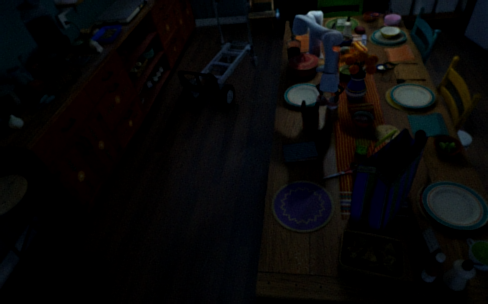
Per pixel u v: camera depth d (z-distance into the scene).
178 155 2.900
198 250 2.194
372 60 1.704
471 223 1.274
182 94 3.610
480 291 1.117
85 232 2.424
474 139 2.583
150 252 2.231
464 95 1.763
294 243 1.337
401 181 1.135
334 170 1.588
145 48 3.237
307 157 1.638
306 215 1.419
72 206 2.340
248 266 2.067
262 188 2.506
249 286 1.974
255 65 3.798
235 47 4.257
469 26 3.599
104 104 2.592
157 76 3.712
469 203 1.352
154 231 2.351
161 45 3.617
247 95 3.433
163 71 3.799
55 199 2.292
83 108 2.337
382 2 3.757
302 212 1.433
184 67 4.048
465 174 1.471
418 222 1.332
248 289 1.961
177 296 1.987
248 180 2.583
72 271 2.204
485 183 2.278
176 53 4.013
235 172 2.663
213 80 2.993
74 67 2.492
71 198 2.252
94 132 2.471
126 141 2.907
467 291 1.122
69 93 2.214
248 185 2.546
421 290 1.144
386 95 1.946
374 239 1.266
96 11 3.192
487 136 2.588
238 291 1.960
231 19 4.765
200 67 3.995
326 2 2.906
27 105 2.171
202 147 2.935
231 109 3.291
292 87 2.088
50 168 2.037
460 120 1.730
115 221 2.462
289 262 1.281
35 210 2.462
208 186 2.592
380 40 2.390
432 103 1.811
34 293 2.124
